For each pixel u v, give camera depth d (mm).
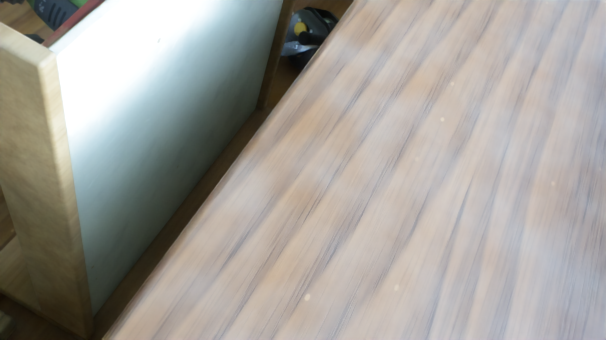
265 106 634
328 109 292
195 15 354
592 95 345
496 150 303
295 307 231
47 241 348
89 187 339
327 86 301
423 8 354
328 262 245
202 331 218
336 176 271
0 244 504
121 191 389
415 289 247
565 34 372
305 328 227
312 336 226
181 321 218
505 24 364
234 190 254
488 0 374
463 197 281
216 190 254
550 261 271
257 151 268
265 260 239
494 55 345
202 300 224
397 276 249
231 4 401
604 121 334
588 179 306
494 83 331
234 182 257
